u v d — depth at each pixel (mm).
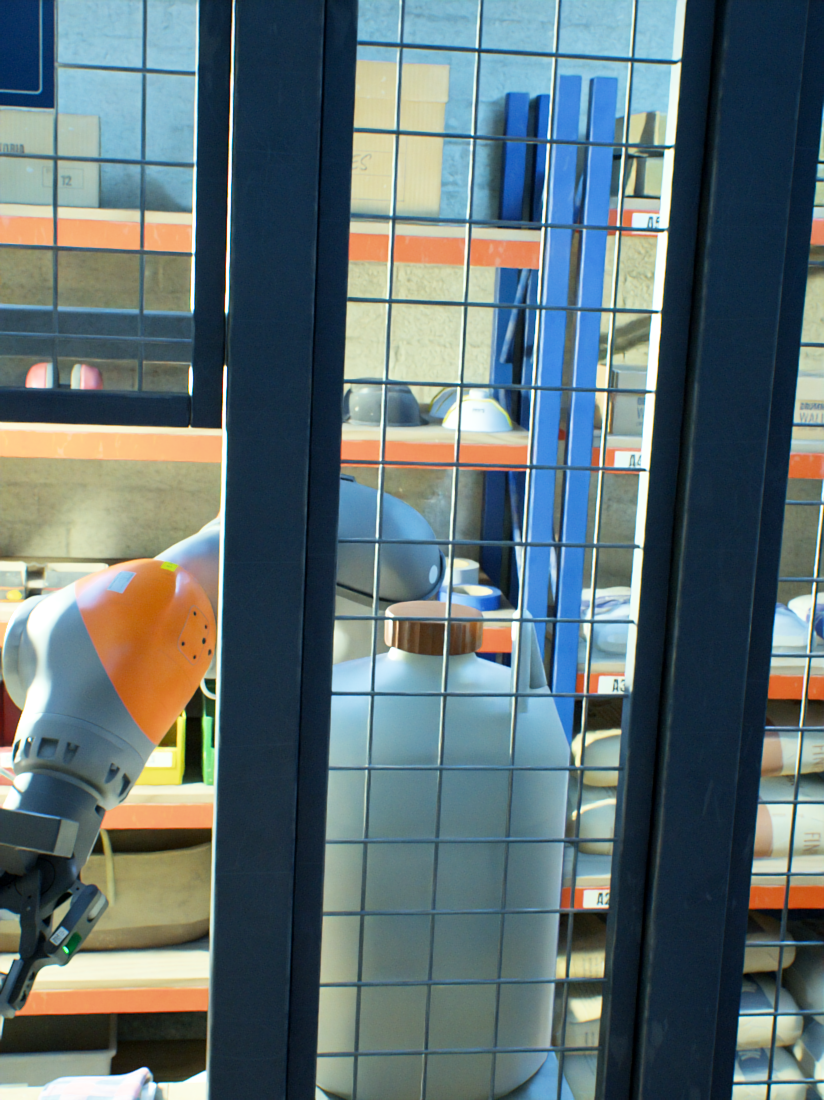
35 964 1227
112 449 2757
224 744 1031
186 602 1353
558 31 998
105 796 1305
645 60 1005
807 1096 3365
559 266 2795
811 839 3112
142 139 977
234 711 1028
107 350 1030
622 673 2962
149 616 1328
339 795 1157
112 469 3221
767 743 3072
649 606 1068
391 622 1201
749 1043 3199
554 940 1235
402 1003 1166
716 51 1002
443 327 3255
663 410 1043
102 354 1030
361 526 1659
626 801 1092
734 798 1087
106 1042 3332
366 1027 1176
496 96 3181
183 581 1360
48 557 3219
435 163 2803
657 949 1100
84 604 1333
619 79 3207
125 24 3063
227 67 966
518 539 3057
